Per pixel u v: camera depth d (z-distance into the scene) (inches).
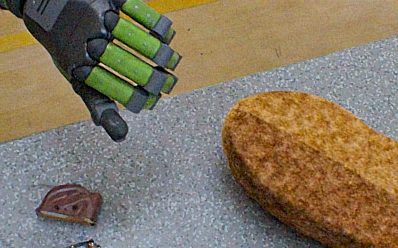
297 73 27.96
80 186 23.60
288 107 23.54
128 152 25.29
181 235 23.89
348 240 21.78
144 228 23.87
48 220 23.61
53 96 67.22
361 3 77.97
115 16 18.88
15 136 64.55
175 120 26.20
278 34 74.29
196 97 26.83
